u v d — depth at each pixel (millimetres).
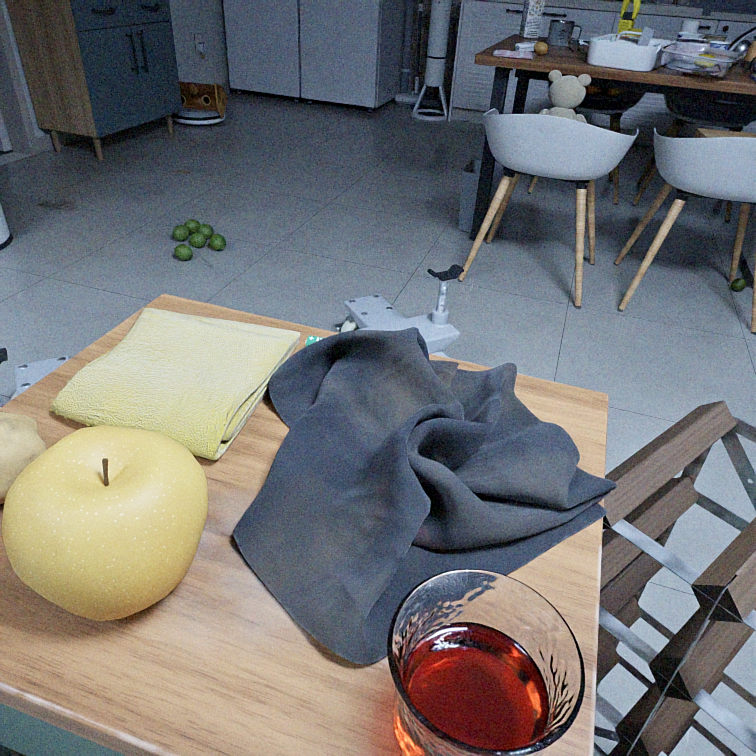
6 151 3398
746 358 2052
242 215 2841
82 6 2977
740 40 2899
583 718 304
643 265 2202
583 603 358
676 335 2152
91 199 2891
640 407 1792
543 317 2205
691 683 514
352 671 316
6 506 298
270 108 4636
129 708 296
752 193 1958
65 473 303
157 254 2447
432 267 2498
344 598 328
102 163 3334
